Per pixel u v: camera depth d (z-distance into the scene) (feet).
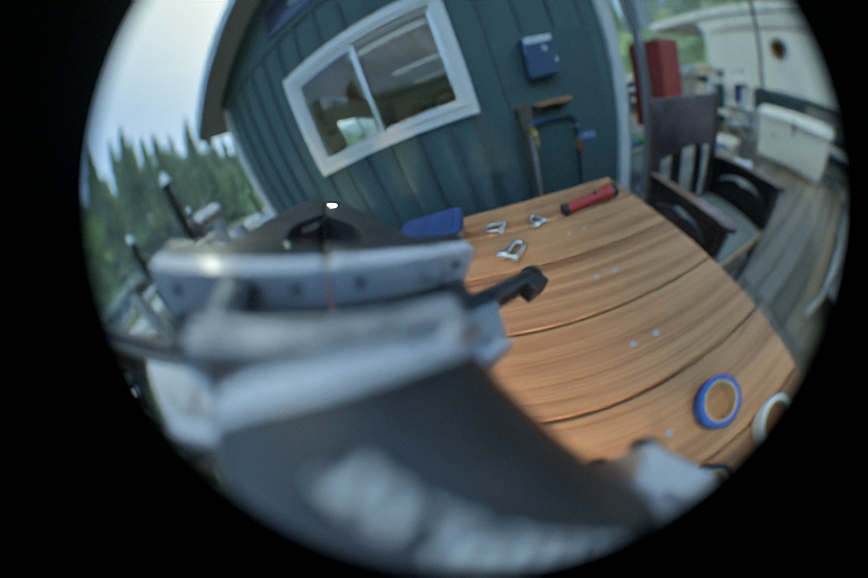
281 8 2.576
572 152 4.529
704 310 0.423
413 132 4.439
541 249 1.282
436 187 5.142
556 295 0.934
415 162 4.902
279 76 3.669
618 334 0.605
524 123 3.854
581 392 0.470
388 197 5.410
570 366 0.587
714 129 1.459
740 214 1.174
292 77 3.651
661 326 0.516
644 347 0.491
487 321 0.174
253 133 4.435
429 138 4.604
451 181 5.114
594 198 1.416
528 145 4.069
